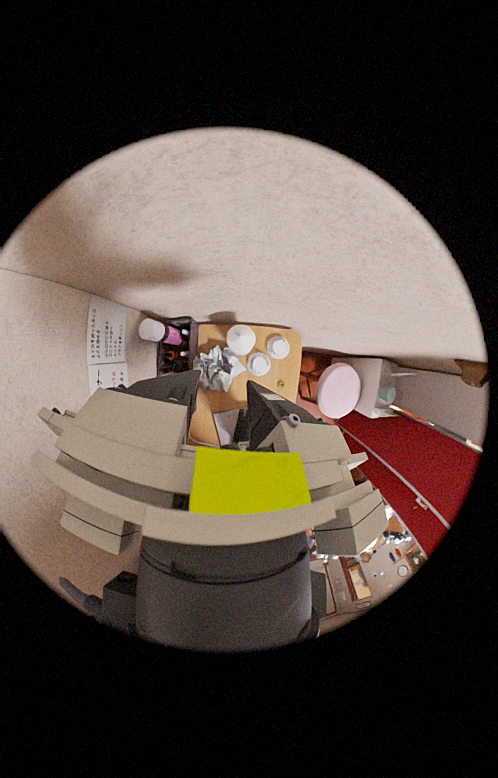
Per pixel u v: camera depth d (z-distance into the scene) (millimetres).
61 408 133
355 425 839
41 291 60
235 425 475
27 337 63
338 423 1042
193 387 75
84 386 181
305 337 532
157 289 201
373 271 71
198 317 399
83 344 167
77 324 144
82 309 145
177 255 117
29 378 75
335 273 108
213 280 185
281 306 265
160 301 258
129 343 292
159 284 184
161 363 423
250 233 82
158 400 53
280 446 52
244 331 301
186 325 430
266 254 112
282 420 60
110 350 234
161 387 65
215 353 424
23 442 59
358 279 98
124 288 172
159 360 409
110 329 221
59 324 110
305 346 776
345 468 51
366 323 212
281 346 400
